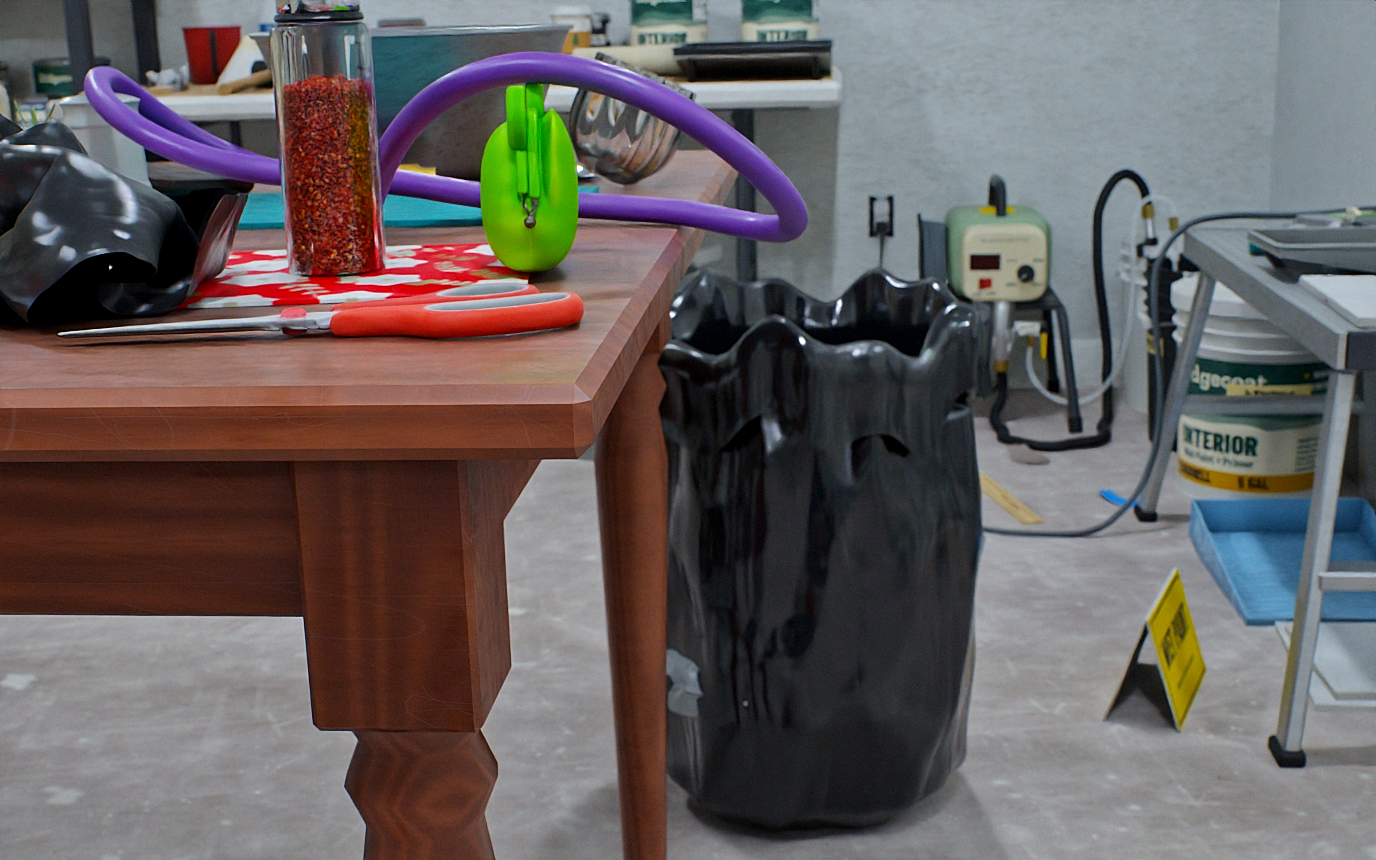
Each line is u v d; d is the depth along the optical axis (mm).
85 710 2271
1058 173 3869
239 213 854
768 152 3909
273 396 618
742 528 1737
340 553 692
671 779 1926
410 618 697
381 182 946
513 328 699
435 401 612
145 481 708
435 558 690
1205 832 1864
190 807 1986
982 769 2032
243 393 620
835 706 1767
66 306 756
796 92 3146
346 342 698
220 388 622
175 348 695
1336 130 3322
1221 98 3798
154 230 742
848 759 1808
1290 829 1865
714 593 1761
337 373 639
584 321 729
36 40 3975
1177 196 3861
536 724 2193
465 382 618
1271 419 2966
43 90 3798
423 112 893
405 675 704
